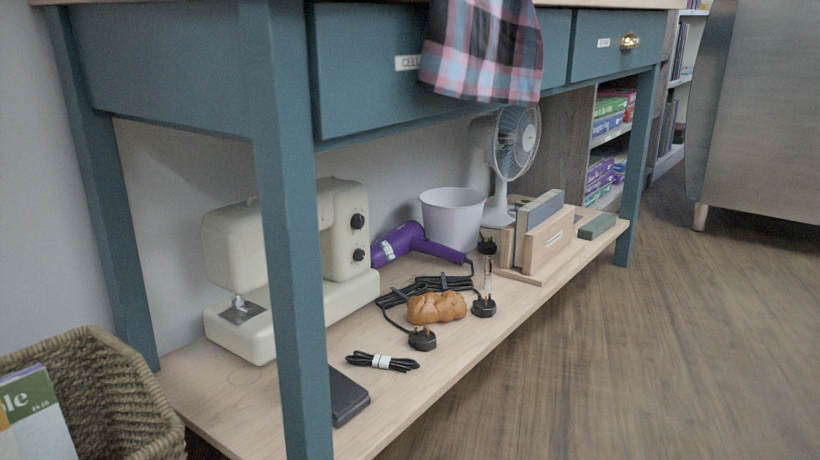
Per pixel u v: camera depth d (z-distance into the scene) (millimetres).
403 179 1560
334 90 564
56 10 746
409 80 659
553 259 1387
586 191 1959
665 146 2741
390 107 641
